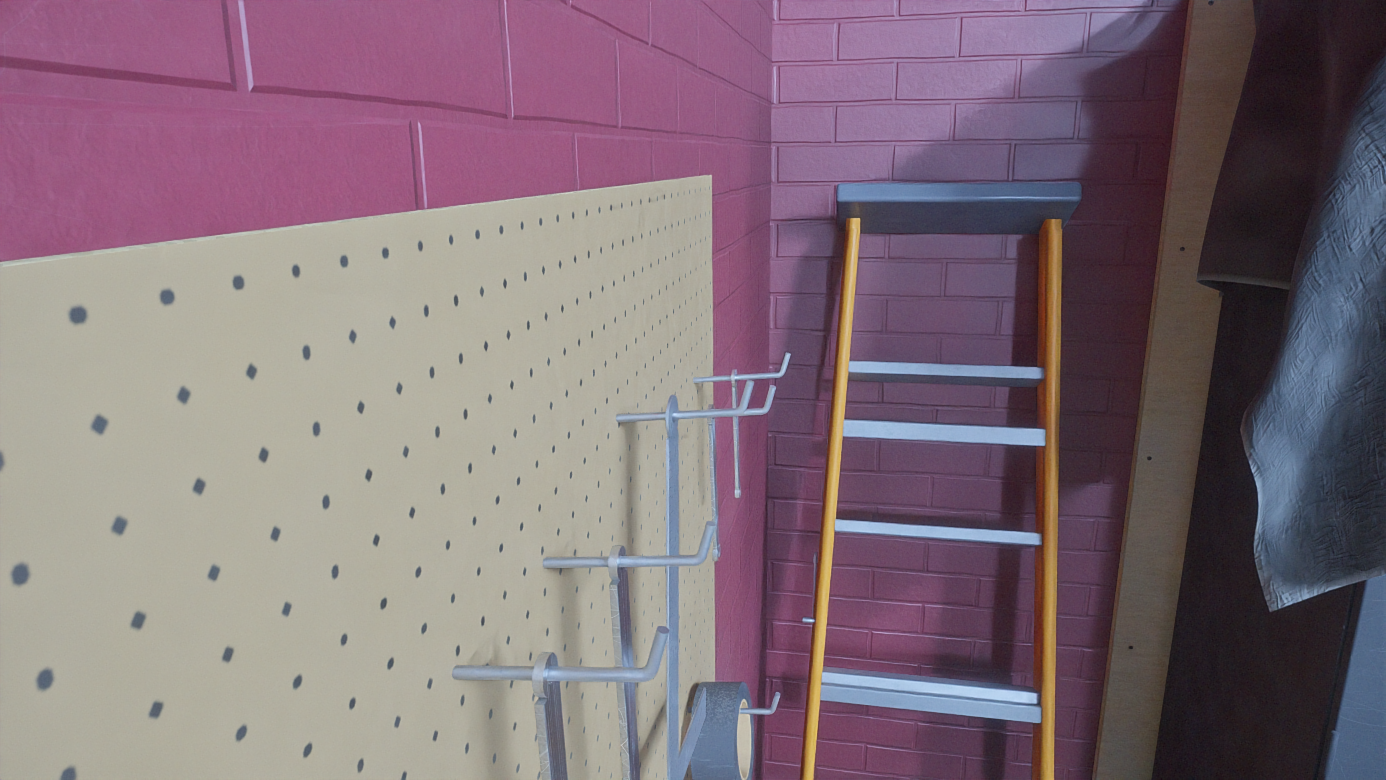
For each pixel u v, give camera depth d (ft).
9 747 0.604
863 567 6.038
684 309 2.732
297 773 0.920
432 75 1.299
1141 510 5.472
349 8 1.090
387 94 1.182
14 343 0.596
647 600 2.410
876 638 6.156
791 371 5.780
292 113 0.992
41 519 0.621
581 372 1.779
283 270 0.867
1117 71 4.962
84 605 0.659
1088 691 5.952
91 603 0.665
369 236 1.012
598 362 1.888
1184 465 5.352
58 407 0.631
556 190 1.822
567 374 1.697
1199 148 4.894
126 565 0.695
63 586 0.641
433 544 1.194
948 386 5.605
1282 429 3.115
